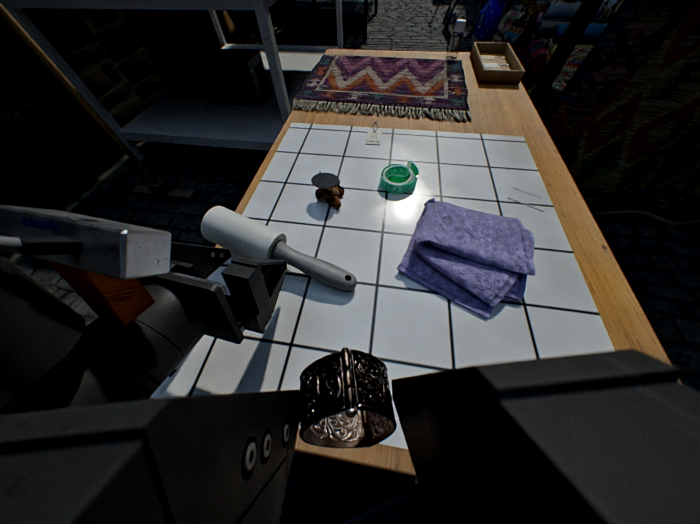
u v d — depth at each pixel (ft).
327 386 0.303
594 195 3.735
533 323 0.929
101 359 0.439
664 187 3.645
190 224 4.548
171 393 0.829
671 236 4.118
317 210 1.290
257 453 0.197
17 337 0.320
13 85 4.159
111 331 0.472
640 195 3.783
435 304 0.982
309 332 0.932
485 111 1.814
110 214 4.742
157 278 0.573
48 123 4.638
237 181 5.211
